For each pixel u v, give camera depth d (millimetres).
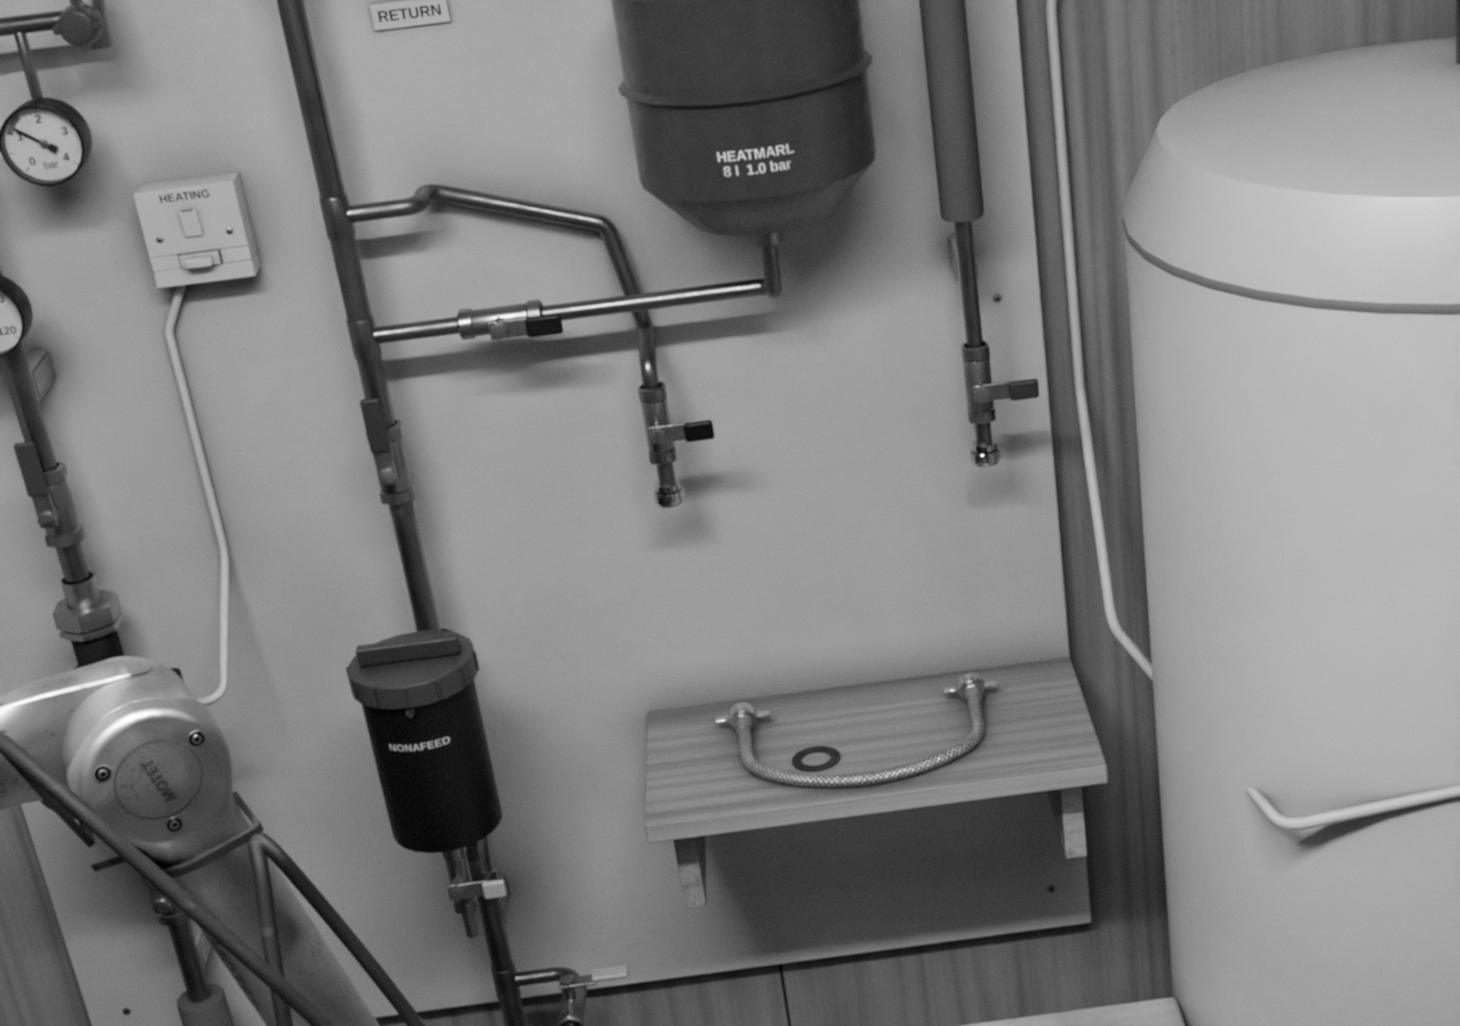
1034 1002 2485
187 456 2120
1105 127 2070
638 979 2410
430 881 2339
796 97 1829
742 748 2148
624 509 2177
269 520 2154
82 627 2083
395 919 2355
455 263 2060
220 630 2110
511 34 1976
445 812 2048
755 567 2213
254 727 2247
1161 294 1752
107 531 2146
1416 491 1652
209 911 1072
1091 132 2071
